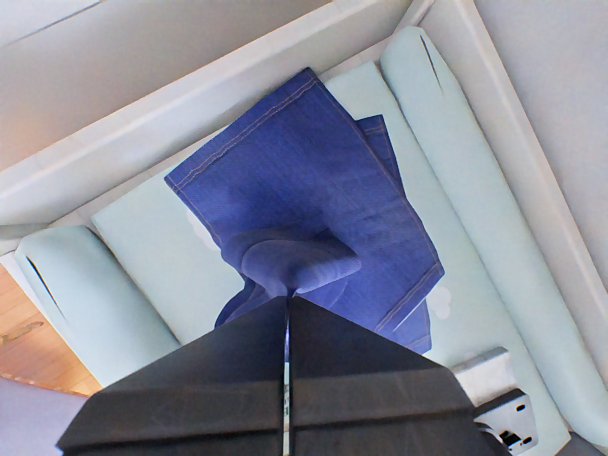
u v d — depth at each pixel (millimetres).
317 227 219
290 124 220
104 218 201
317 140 222
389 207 237
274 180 218
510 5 205
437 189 252
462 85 242
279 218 219
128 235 205
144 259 208
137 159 207
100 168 188
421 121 231
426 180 250
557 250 251
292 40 182
